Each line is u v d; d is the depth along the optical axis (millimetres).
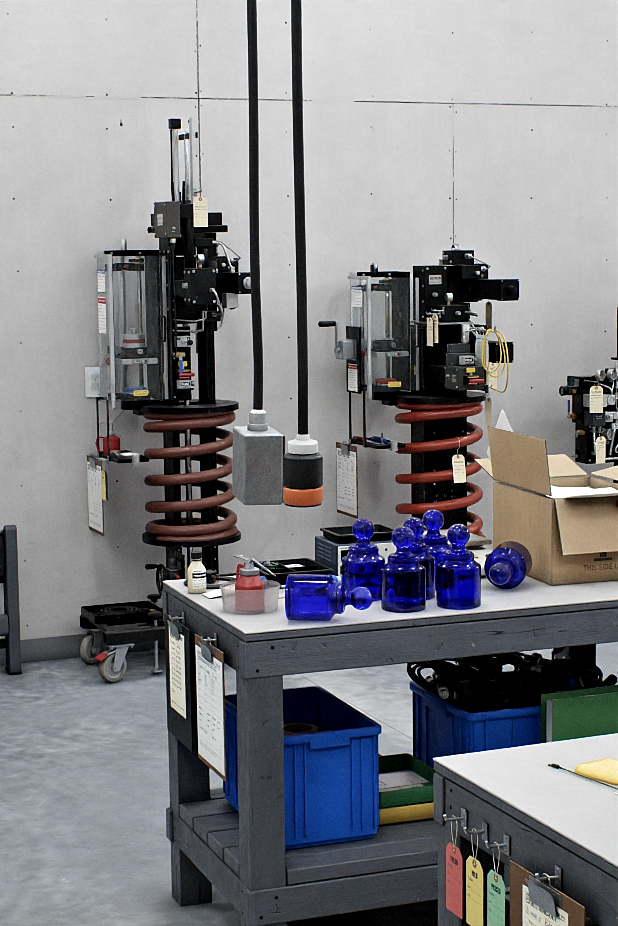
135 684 7352
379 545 4866
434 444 7821
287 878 4324
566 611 4503
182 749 4839
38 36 7493
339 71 8017
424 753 4958
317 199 8043
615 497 4748
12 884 5073
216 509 7622
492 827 2990
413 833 4578
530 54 8368
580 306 8612
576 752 3197
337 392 8180
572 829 2782
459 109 8260
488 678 4812
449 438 7955
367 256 8164
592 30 8478
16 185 7525
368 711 6888
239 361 7984
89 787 5969
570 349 8617
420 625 4367
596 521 4715
